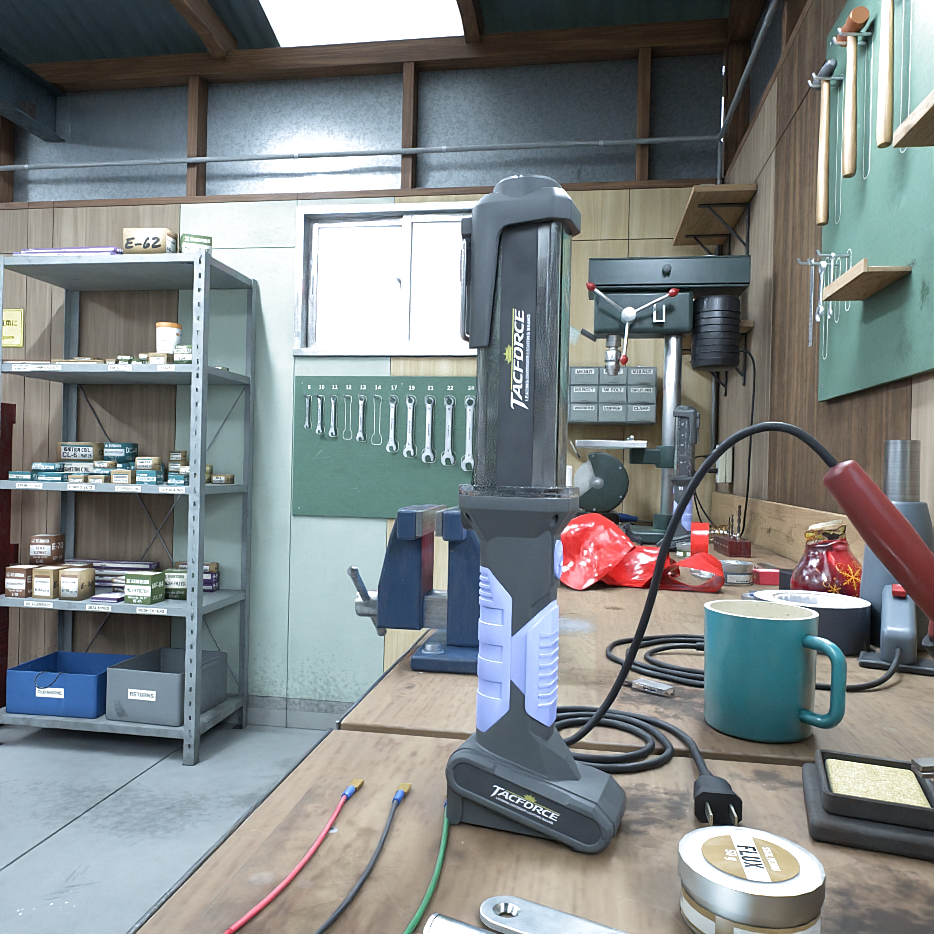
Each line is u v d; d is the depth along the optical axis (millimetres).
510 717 409
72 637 3258
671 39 2872
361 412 3026
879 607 867
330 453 3067
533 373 406
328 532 3081
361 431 3023
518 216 405
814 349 1647
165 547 3184
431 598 781
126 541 3219
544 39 2947
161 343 2867
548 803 393
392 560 772
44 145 3375
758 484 2151
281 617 3112
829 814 413
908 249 1132
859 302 1334
